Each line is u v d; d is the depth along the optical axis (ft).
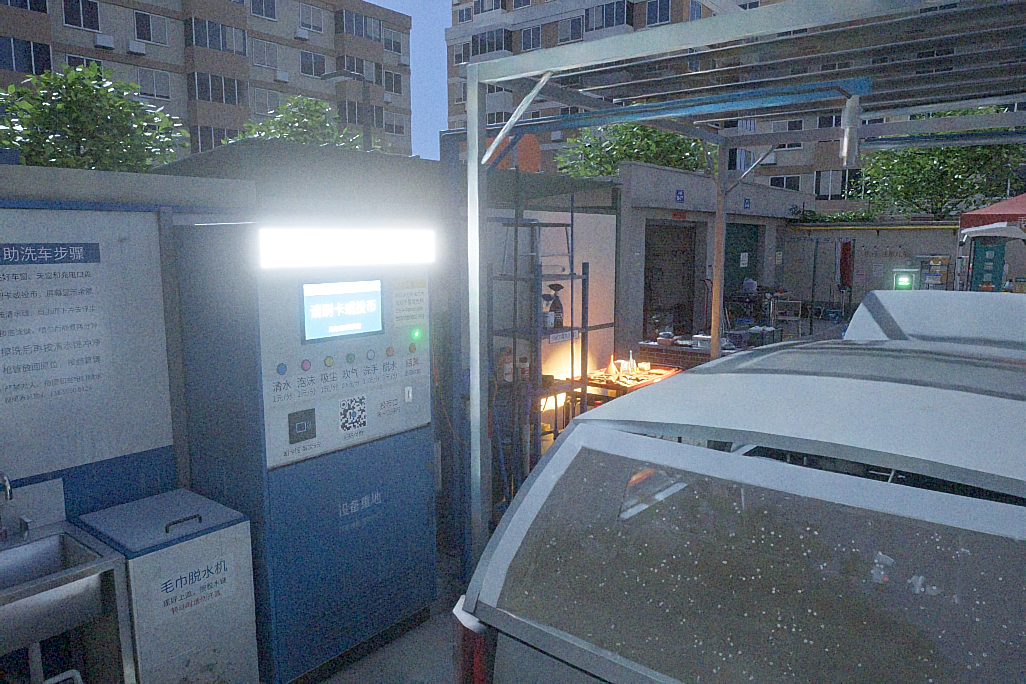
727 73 10.002
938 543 9.667
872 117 8.624
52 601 7.176
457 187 13.085
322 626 9.588
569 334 14.479
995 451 4.344
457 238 13.206
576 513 6.553
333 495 9.555
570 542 6.659
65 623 7.291
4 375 8.028
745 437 4.897
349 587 9.916
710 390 6.152
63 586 7.248
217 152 11.171
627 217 36.994
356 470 9.833
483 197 10.470
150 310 9.266
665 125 14.758
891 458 4.335
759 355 7.988
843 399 5.514
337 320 9.327
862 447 4.437
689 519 8.705
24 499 8.176
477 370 10.767
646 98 12.812
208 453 9.448
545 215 16.469
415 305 10.436
